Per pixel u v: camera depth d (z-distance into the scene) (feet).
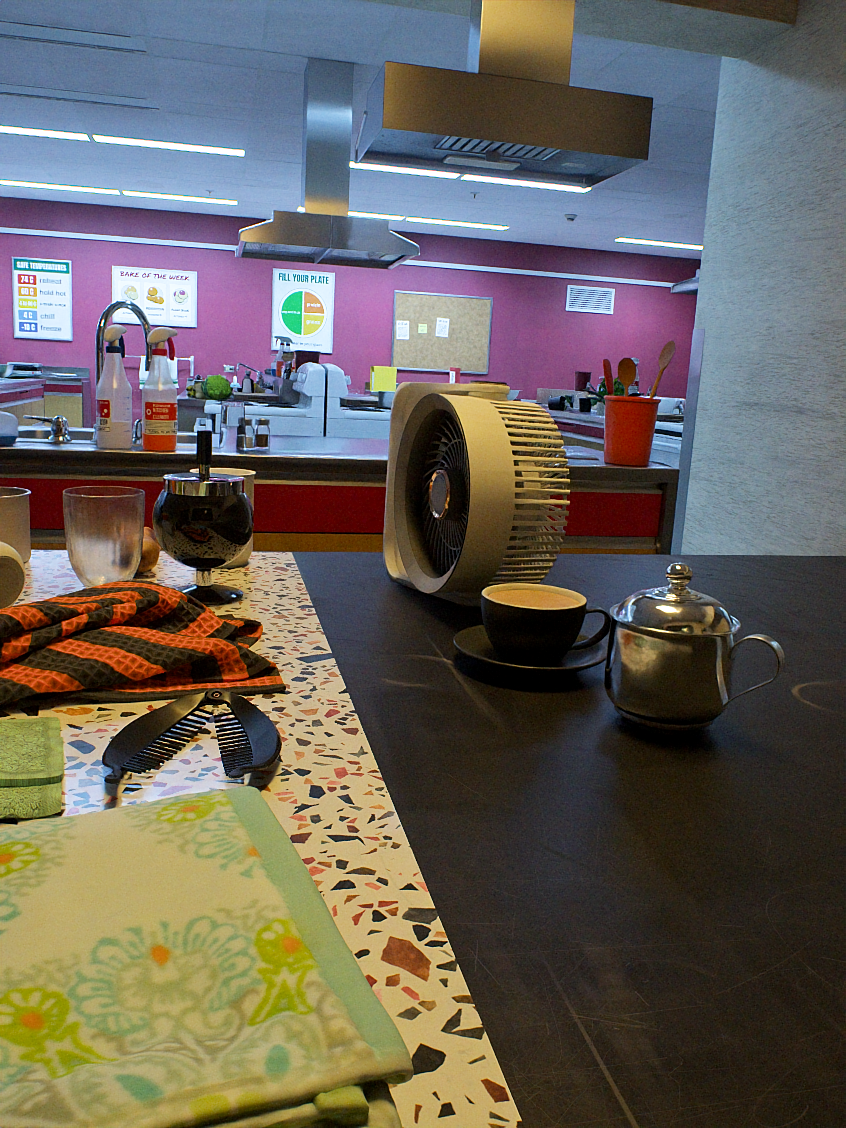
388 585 3.355
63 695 2.039
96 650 2.115
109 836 1.192
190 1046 0.865
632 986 1.184
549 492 2.797
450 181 24.959
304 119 16.149
